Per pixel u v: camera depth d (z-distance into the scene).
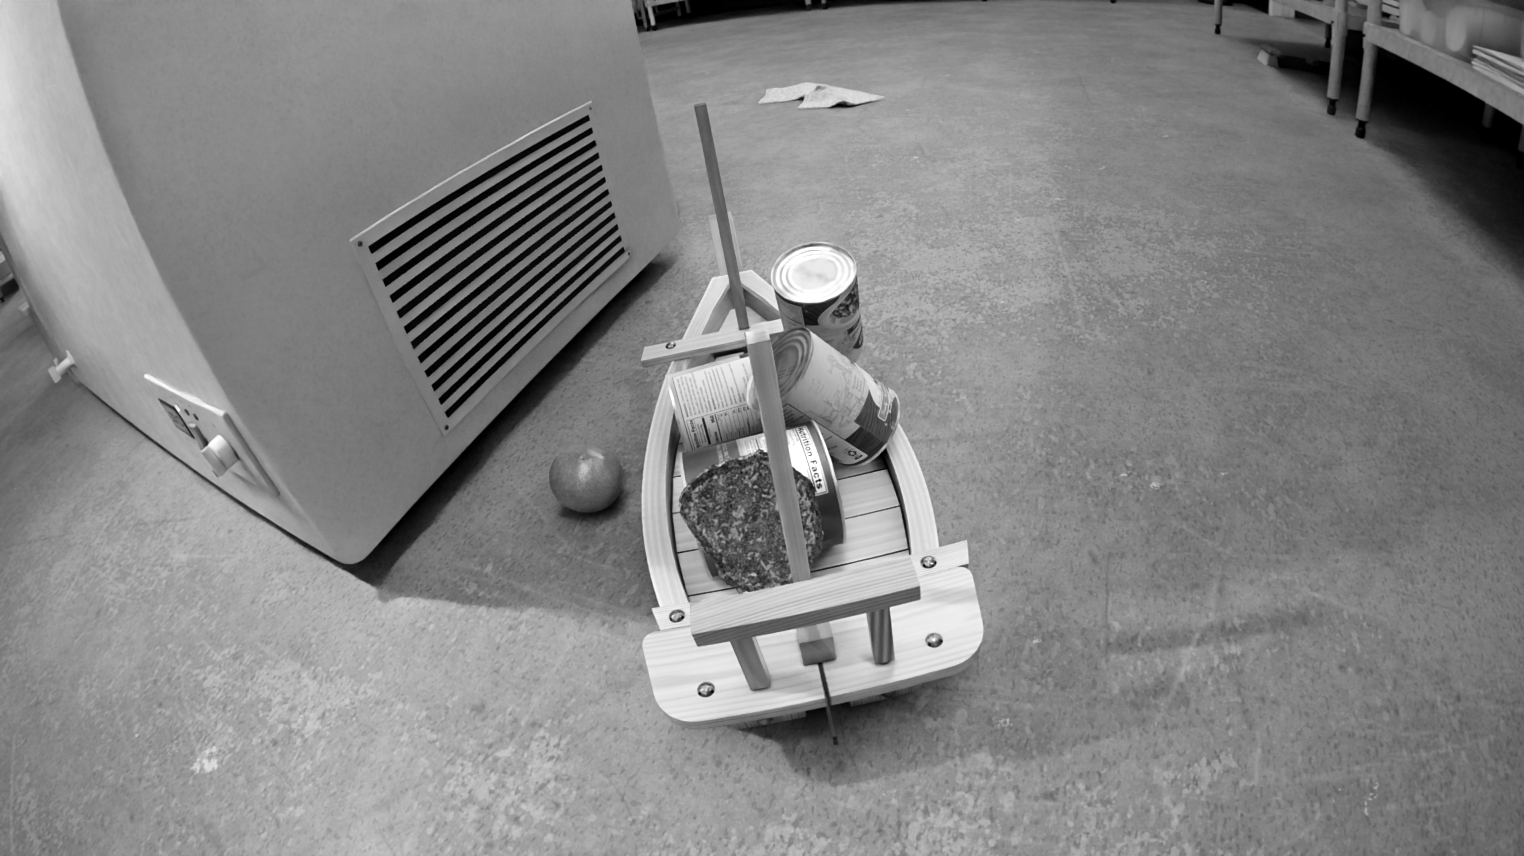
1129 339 0.703
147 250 0.364
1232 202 0.952
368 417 0.557
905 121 1.538
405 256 0.581
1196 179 1.047
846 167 1.314
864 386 0.515
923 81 1.882
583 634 0.505
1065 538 0.502
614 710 0.443
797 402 0.489
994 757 0.366
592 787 0.391
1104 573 0.464
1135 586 0.447
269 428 0.462
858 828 0.345
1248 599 0.404
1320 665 0.337
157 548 0.646
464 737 0.430
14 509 0.764
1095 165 1.154
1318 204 0.904
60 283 0.652
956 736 0.385
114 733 0.406
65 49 0.277
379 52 0.519
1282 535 0.440
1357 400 0.533
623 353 0.859
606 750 0.415
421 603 0.549
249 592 0.574
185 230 0.377
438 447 0.641
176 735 0.415
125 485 0.780
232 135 0.402
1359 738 0.280
